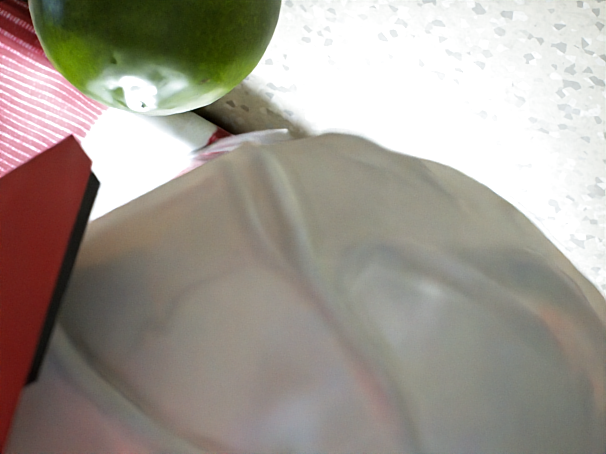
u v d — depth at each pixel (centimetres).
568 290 10.5
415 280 9.8
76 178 10.0
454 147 41.5
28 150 48.1
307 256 9.8
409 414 9.3
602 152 39.2
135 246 10.5
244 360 9.4
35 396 9.7
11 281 7.9
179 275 10.0
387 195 10.4
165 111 34.5
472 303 9.8
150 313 9.8
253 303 9.6
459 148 41.5
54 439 9.4
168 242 10.3
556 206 42.0
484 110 39.7
